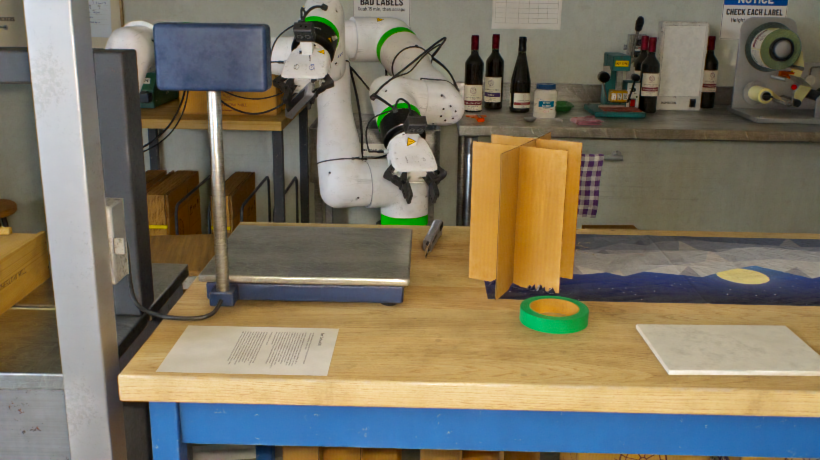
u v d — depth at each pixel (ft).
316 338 4.250
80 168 3.625
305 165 12.591
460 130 10.127
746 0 11.990
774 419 3.951
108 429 3.967
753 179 12.697
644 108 11.321
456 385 3.798
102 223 3.828
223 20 12.216
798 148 12.556
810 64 11.314
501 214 4.688
